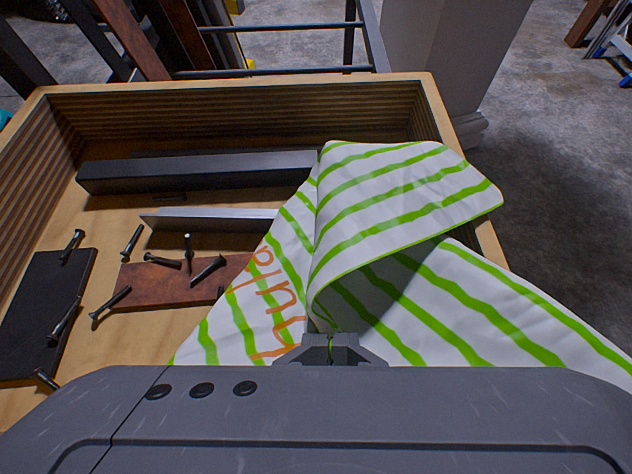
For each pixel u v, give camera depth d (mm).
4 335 213
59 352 208
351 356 146
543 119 1272
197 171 267
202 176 269
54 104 281
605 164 1131
